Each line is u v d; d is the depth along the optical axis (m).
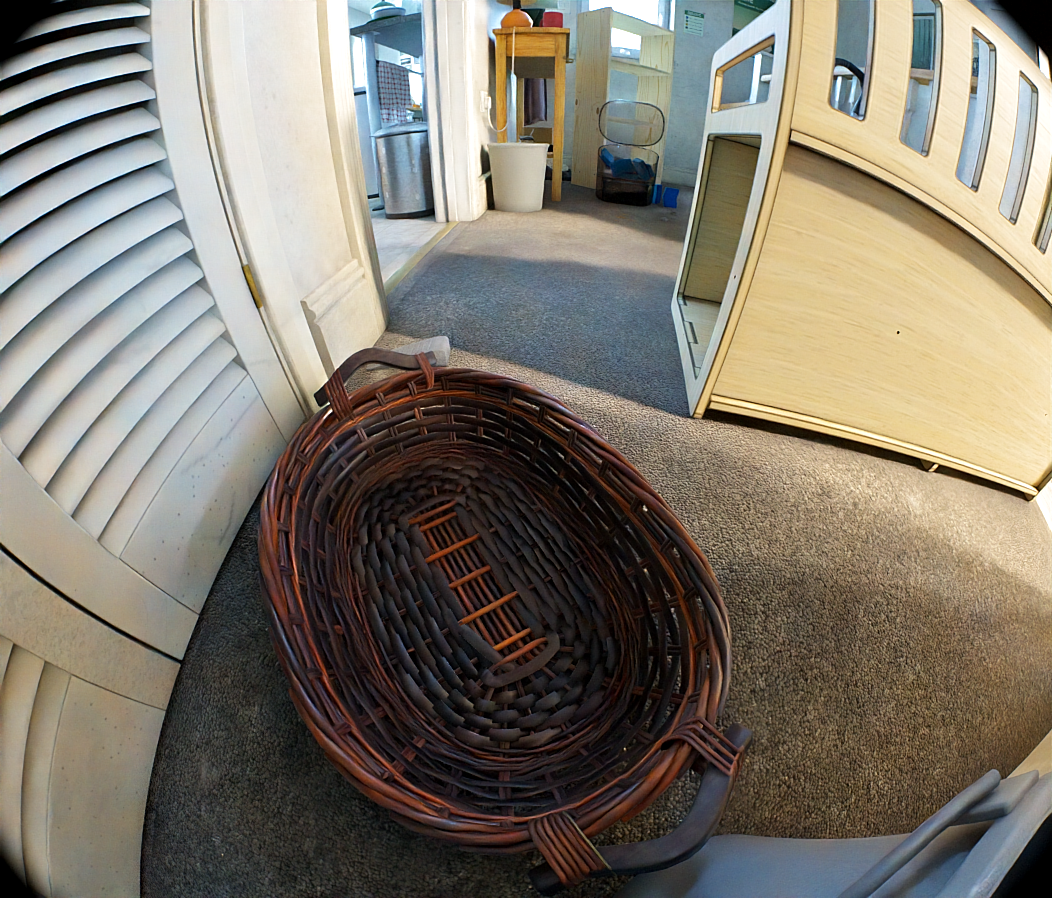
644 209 1.420
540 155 1.106
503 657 0.265
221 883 0.106
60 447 0.132
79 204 0.104
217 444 0.296
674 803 0.190
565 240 0.985
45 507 0.117
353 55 2.702
